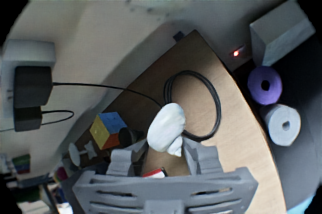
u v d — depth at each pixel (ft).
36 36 0.451
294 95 2.472
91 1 0.481
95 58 0.851
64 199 4.523
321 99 2.025
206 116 0.816
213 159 0.437
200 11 0.856
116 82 1.246
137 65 1.169
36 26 0.407
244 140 0.711
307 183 2.178
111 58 0.935
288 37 1.084
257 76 1.225
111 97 1.446
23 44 0.402
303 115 2.360
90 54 0.795
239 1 0.845
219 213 0.774
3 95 0.425
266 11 1.066
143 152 0.625
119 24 0.702
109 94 1.371
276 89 1.135
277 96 1.133
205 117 0.819
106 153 1.299
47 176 2.740
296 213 2.198
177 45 0.871
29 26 0.378
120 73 1.154
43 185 2.990
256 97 1.250
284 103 2.632
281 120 1.124
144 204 0.322
